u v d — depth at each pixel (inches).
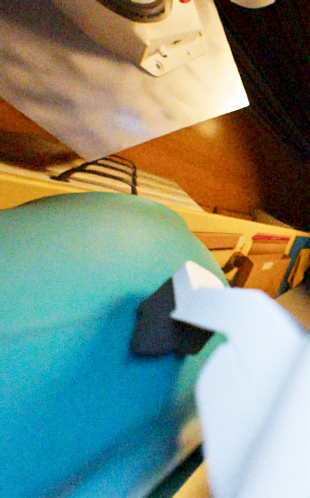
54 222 2.03
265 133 55.78
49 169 11.06
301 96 63.31
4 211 2.13
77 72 8.43
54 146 17.79
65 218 2.19
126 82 9.85
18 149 12.11
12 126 21.13
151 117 11.31
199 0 11.07
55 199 3.44
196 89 12.79
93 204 3.13
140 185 17.31
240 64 40.82
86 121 9.22
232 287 23.67
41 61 7.60
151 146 32.99
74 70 8.35
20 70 7.30
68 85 8.37
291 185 82.02
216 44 12.75
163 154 35.07
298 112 65.38
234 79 14.80
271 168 64.99
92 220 2.35
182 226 4.47
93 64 8.72
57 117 8.45
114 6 6.32
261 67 45.60
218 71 13.54
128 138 10.79
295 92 59.89
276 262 27.48
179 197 19.79
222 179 48.96
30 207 2.45
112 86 9.49
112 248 2.01
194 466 3.26
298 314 38.16
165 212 4.83
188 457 3.36
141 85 10.39
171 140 35.29
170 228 3.41
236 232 20.15
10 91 7.29
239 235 20.17
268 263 25.16
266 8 40.84
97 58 8.75
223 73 13.90
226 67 13.91
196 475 12.54
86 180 11.90
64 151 17.53
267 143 58.25
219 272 3.57
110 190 12.02
